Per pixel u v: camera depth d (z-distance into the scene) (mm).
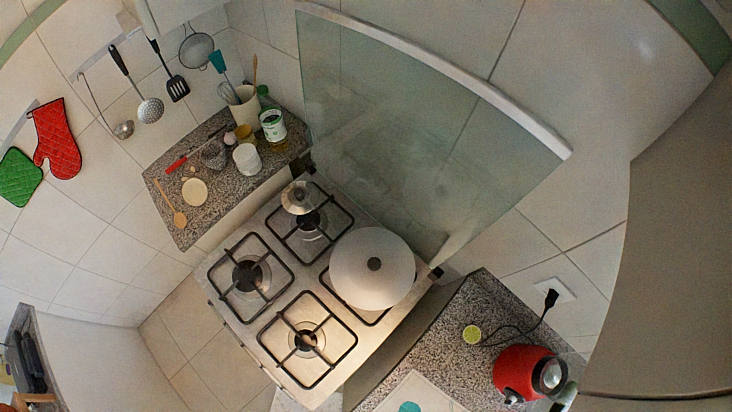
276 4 470
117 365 813
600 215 292
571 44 187
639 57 130
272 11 499
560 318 518
